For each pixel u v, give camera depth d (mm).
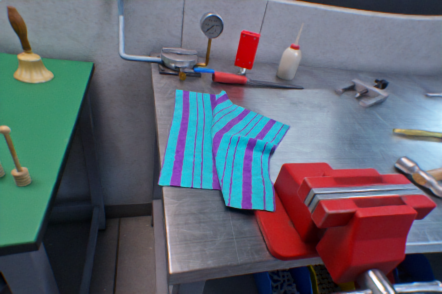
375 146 652
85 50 854
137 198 1312
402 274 1149
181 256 346
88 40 839
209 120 614
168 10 835
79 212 1279
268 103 741
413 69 1193
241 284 1000
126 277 1148
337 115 752
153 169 1172
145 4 812
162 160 482
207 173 472
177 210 401
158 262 1012
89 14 798
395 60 1142
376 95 889
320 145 614
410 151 661
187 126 579
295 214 390
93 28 822
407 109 871
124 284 1125
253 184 444
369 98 894
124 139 1087
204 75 818
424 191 543
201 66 838
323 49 1035
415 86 1072
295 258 364
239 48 831
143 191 1291
